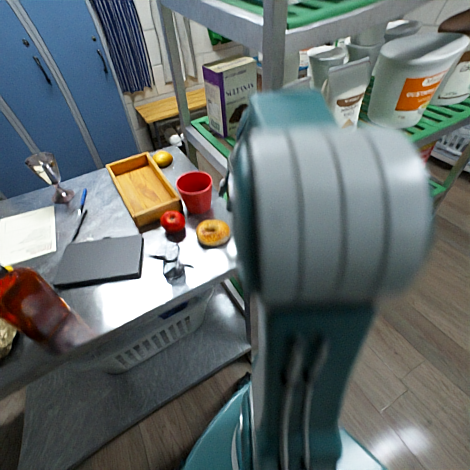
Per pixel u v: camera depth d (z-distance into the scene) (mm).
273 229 130
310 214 130
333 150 140
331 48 1160
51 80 1747
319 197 130
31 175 1991
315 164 135
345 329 182
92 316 716
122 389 1188
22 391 1445
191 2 703
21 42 1625
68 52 1713
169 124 2753
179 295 746
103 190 1042
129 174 1080
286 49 541
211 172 2544
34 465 1072
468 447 1255
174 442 1266
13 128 1798
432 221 135
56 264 829
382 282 143
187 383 1191
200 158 2693
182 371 1223
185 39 2337
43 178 937
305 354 199
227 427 568
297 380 210
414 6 642
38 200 1020
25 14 1589
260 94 253
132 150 2236
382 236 131
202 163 2640
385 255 135
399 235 131
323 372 214
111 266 793
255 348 1322
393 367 1424
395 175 131
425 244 133
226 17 606
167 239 873
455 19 1068
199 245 851
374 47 1138
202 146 1032
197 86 2672
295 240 131
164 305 738
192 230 893
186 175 927
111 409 1143
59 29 1653
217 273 782
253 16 557
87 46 1736
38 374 656
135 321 717
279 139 146
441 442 1254
